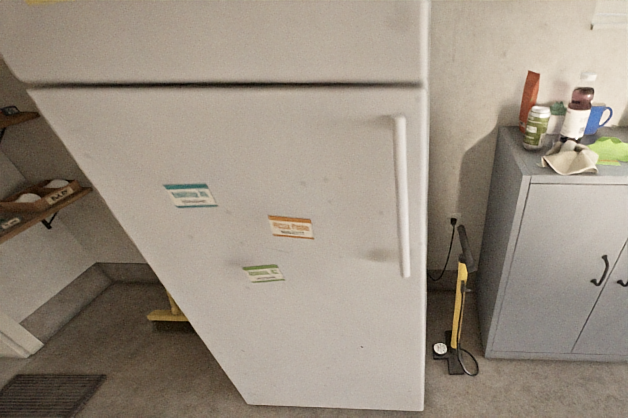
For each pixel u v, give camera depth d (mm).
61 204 1390
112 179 669
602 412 1296
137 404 1342
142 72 538
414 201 670
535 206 973
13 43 519
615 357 1437
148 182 669
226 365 1109
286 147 609
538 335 1362
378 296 857
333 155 615
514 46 1094
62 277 1664
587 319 1288
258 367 1108
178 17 488
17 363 1496
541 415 1290
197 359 1506
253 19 485
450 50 1110
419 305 873
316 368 1096
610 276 1137
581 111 1019
